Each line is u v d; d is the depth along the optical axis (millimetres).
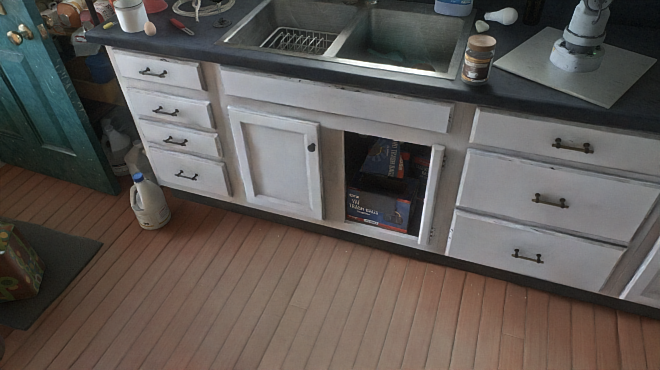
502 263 1778
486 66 1334
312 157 1754
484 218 1666
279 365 1716
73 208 2355
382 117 1525
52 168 2451
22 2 1713
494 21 1697
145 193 2110
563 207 1470
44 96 2069
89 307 1924
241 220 2259
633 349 1720
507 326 1804
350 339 1783
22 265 1887
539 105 1304
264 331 1819
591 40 1340
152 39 1673
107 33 1720
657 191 1363
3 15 1801
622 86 1331
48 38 1838
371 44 1905
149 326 1850
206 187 2107
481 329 1798
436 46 1820
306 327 1826
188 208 2331
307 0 1887
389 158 1890
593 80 1359
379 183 1997
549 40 1551
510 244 1699
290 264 2055
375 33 1872
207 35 1684
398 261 2049
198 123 1847
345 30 1672
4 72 2066
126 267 2071
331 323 1836
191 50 1606
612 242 1563
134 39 1675
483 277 1974
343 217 1950
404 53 1885
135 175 2091
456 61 1482
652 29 1612
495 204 1601
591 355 1708
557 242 1618
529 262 1726
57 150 2315
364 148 2337
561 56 1398
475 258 1811
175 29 1729
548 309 1853
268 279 1999
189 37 1676
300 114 1662
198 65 1656
